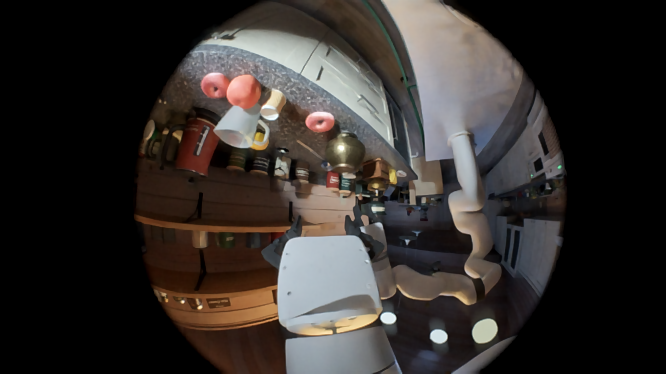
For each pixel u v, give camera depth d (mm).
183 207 271
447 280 262
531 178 519
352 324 64
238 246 490
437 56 103
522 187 739
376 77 639
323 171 892
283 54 168
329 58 297
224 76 102
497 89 90
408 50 112
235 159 410
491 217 2170
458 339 837
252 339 487
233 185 499
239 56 80
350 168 418
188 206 295
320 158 647
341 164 396
